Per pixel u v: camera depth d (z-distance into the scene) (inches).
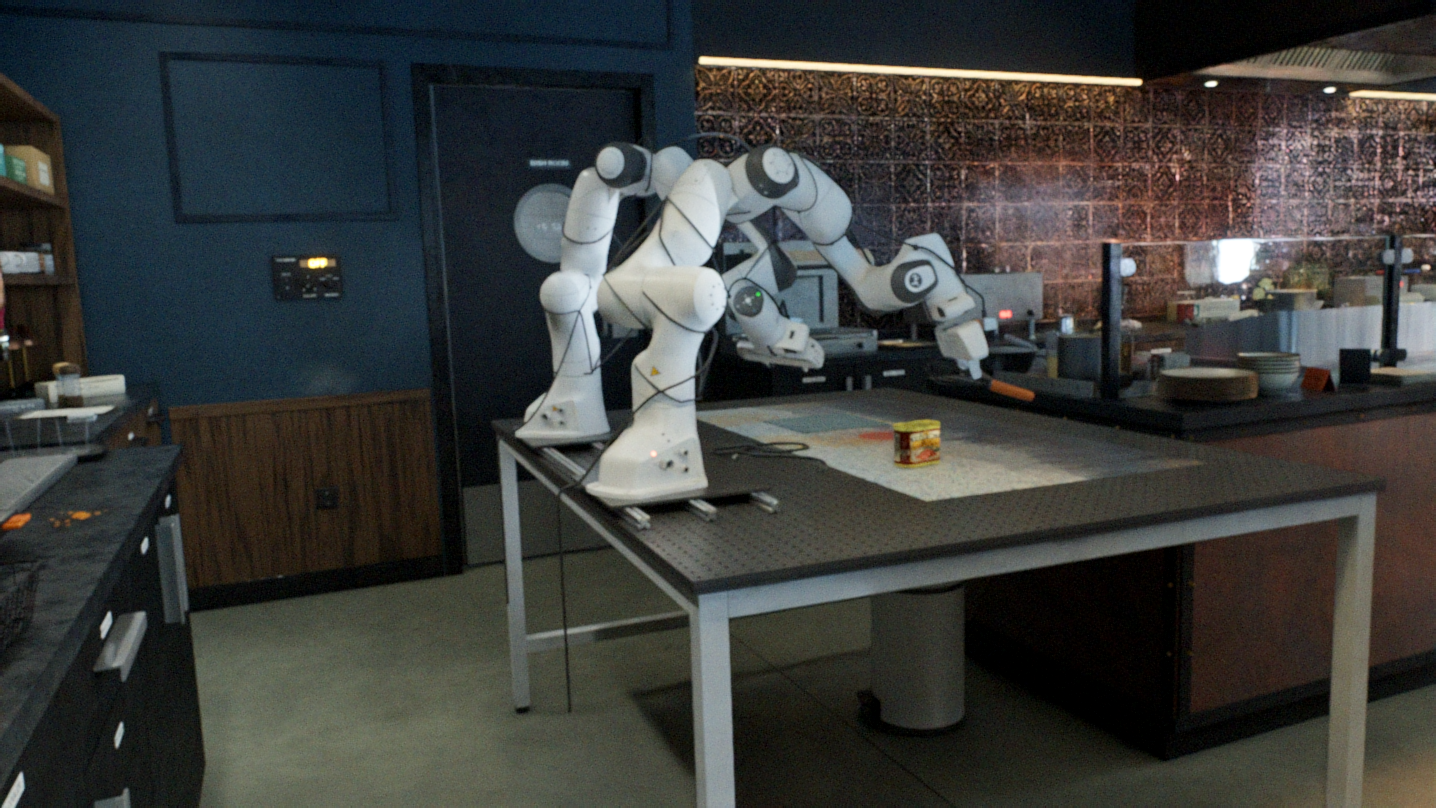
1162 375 103.97
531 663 134.15
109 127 149.01
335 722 118.19
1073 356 112.98
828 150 195.11
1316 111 244.72
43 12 144.26
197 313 156.01
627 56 177.83
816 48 191.71
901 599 108.82
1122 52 219.94
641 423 71.50
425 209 167.17
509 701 122.36
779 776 102.04
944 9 201.61
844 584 57.00
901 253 84.25
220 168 155.16
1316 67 225.01
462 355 175.29
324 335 163.40
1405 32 177.84
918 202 204.18
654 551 59.27
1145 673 102.40
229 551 161.18
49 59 145.31
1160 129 226.56
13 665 40.65
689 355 71.23
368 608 159.13
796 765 104.17
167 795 73.77
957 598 109.79
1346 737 73.73
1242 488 69.84
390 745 111.84
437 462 172.45
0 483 75.32
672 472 70.82
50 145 144.46
